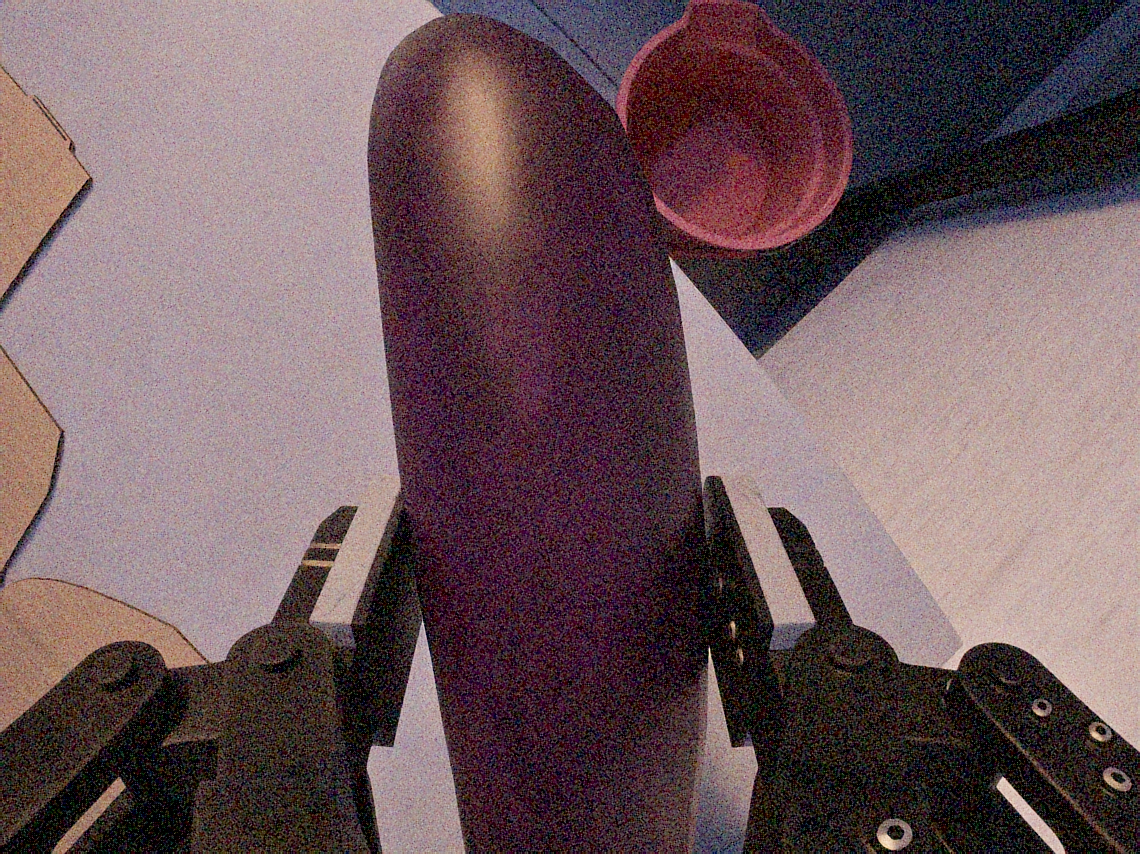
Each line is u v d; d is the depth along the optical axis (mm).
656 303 93
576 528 84
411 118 92
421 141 89
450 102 89
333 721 61
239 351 249
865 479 492
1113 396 328
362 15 236
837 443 572
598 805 84
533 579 83
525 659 84
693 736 93
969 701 62
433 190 87
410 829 282
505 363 83
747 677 80
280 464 256
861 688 65
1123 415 310
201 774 64
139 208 238
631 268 90
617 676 85
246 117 237
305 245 247
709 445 269
